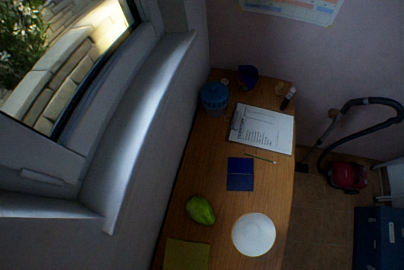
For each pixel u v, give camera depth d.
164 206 0.611
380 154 1.220
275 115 0.765
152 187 0.477
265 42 0.709
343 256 1.056
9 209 0.118
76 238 0.198
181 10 0.440
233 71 0.922
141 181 0.404
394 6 0.333
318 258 1.093
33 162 0.176
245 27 0.668
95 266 0.239
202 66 0.781
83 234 0.213
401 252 0.742
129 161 0.321
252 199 0.611
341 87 0.772
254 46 0.750
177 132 0.620
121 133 0.353
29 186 0.185
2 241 0.097
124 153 0.330
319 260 1.082
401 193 0.960
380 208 0.931
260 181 0.640
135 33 0.374
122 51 0.339
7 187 0.151
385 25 0.405
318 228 1.214
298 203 1.347
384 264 0.739
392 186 1.066
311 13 0.503
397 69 0.523
